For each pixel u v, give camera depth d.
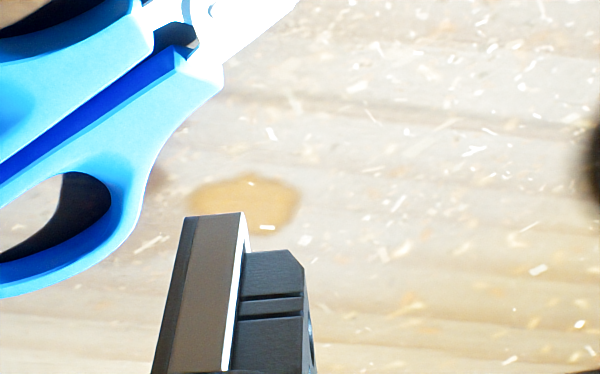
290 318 0.137
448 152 0.238
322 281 0.260
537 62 0.224
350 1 0.209
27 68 0.202
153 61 0.210
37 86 0.205
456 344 0.281
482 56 0.221
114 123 0.212
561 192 0.249
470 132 0.235
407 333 0.276
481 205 0.249
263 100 0.222
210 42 0.205
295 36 0.213
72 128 0.215
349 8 0.210
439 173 0.241
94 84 0.206
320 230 0.249
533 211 0.252
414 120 0.231
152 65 0.210
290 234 0.249
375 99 0.225
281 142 0.230
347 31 0.214
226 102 0.222
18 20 0.203
